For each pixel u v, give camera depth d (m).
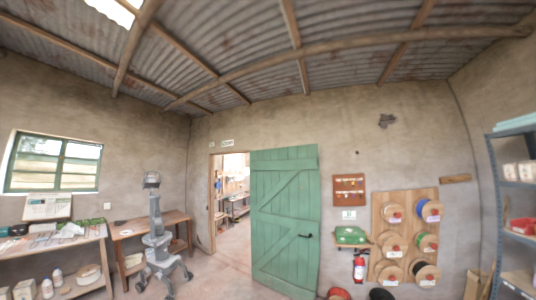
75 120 0.844
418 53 0.613
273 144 1.633
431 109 0.797
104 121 1.173
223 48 0.923
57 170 0.683
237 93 1.586
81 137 0.909
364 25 0.588
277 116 1.681
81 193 0.853
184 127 2.522
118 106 1.346
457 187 0.574
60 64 0.585
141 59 0.896
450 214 0.564
